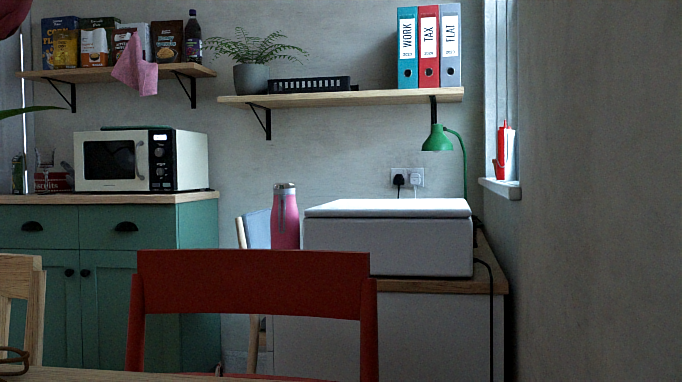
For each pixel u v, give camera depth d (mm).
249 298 862
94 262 2288
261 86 2361
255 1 2562
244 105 2411
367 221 1261
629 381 464
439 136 2223
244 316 2631
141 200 2215
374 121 2481
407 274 1249
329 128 2520
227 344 2653
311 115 2533
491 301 1186
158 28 2599
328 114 2519
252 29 2569
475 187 2411
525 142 1079
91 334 2304
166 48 2574
